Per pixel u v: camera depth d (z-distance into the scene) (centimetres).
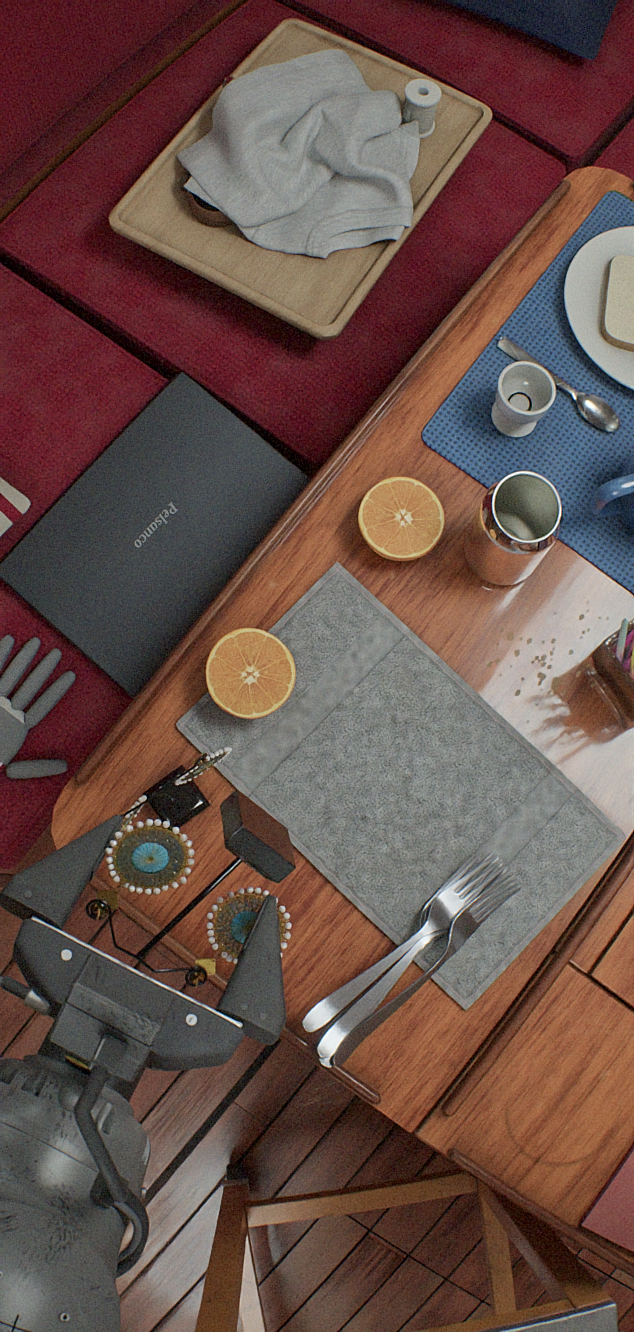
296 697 90.9
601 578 93.6
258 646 88.3
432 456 95.8
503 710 91.1
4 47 116.0
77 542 121.8
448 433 96.0
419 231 133.2
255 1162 151.5
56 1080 47.9
